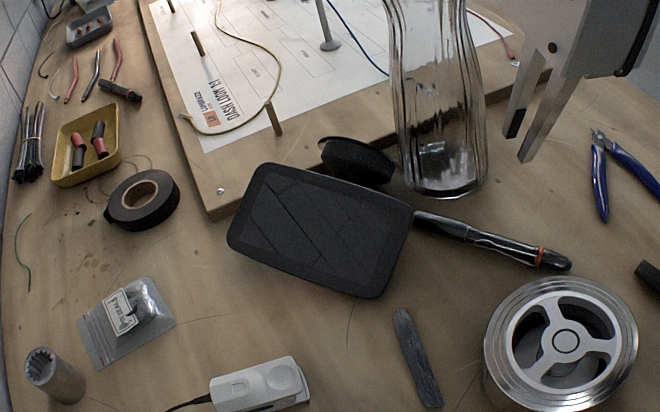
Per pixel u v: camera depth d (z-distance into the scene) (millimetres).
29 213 572
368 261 395
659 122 464
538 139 320
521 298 322
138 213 497
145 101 691
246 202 433
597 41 212
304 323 394
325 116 545
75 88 790
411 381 342
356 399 340
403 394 336
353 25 681
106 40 914
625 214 397
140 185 533
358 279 393
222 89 629
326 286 398
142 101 693
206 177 514
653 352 303
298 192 424
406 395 335
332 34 674
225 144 546
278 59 650
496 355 298
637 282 350
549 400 267
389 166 442
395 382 344
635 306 336
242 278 437
